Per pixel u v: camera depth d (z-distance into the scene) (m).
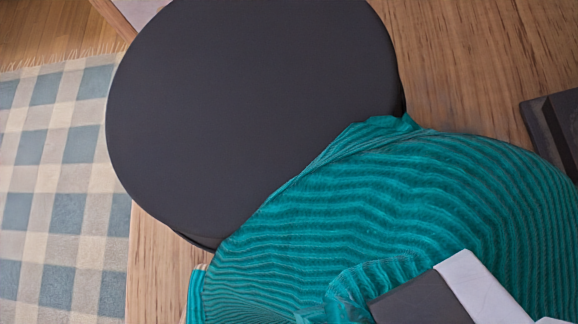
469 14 0.227
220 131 0.099
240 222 0.090
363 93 0.094
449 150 0.074
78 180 1.292
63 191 1.292
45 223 1.266
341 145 0.084
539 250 0.071
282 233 0.083
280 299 0.092
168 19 0.115
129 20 0.401
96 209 1.241
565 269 0.076
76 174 1.302
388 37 0.098
